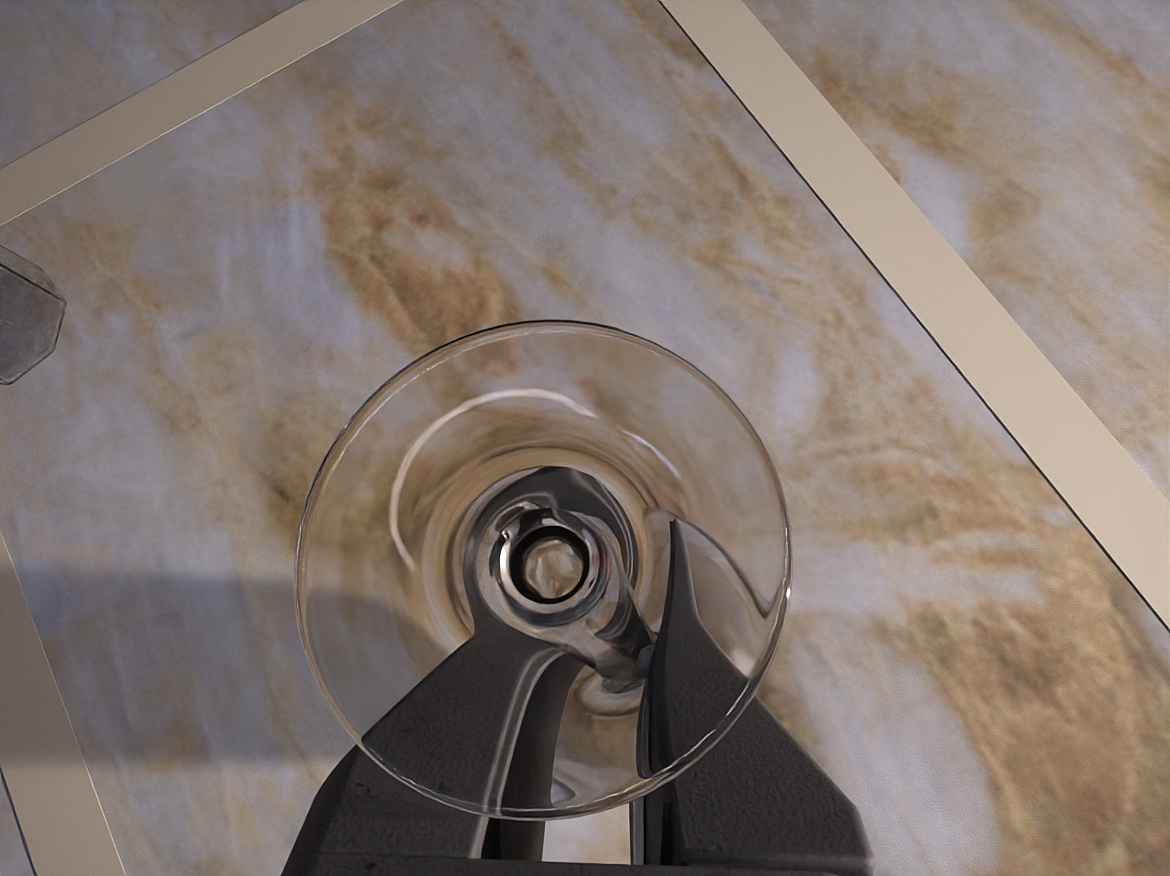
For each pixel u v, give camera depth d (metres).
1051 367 0.332
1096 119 0.360
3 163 0.412
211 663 0.333
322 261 0.379
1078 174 0.354
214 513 0.350
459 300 0.366
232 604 0.339
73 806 0.322
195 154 0.402
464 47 0.404
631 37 0.396
